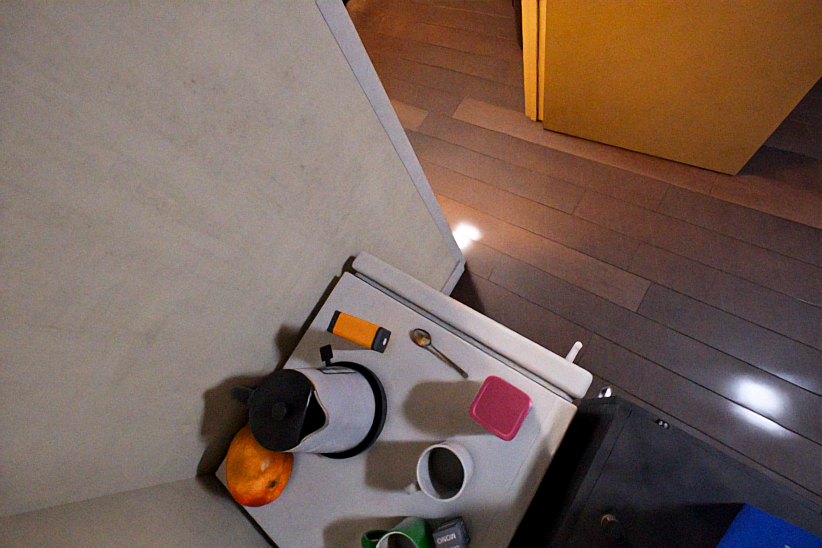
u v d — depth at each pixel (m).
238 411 0.837
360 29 2.465
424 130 2.024
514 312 1.561
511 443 0.655
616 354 1.399
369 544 0.590
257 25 0.514
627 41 1.218
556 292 1.538
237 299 0.695
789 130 1.481
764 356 1.267
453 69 2.108
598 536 0.523
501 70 2.005
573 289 1.522
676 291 1.410
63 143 0.403
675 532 0.501
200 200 0.555
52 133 0.392
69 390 0.519
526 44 1.486
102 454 0.604
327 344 0.825
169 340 0.614
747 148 1.341
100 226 0.464
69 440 0.549
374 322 0.809
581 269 1.539
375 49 2.356
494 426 0.567
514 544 1.299
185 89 0.476
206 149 0.530
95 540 0.561
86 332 0.504
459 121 1.974
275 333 0.826
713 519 0.494
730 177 1.487
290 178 0.675
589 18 1.214
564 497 0.618
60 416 0.524
